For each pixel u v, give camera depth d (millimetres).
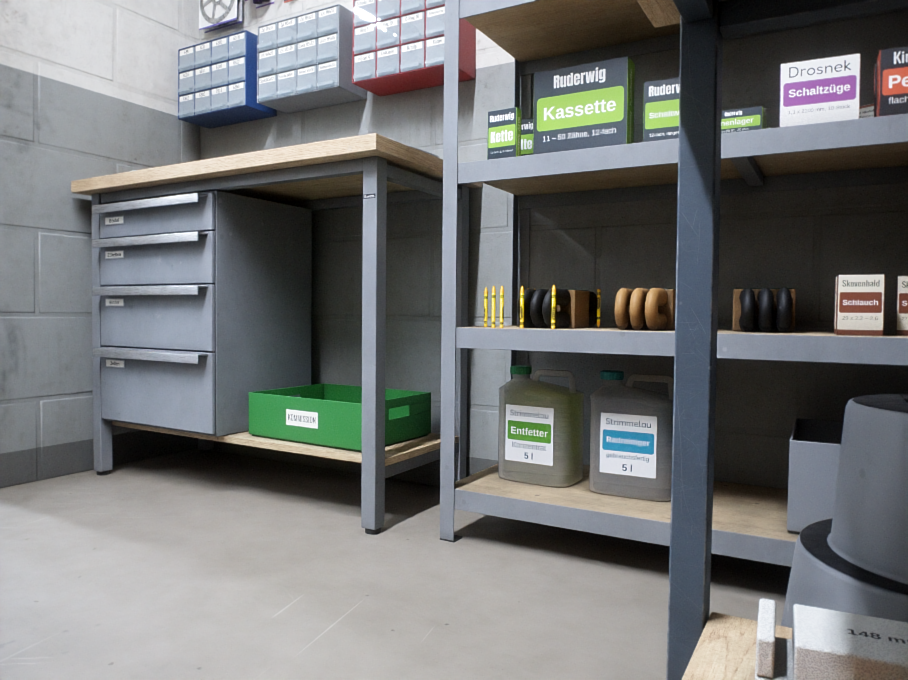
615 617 1140
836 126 1121
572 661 993
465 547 1478
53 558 1375
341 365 2167
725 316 1590
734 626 740
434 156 1673
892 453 809
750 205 1557
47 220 1999
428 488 1972
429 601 1198
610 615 1147
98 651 1002
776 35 1519
